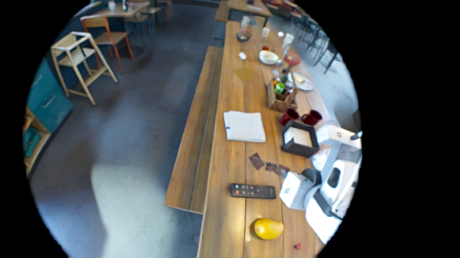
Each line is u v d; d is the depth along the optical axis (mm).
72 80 1940
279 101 822
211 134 1123
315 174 244
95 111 1755
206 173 951
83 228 1076
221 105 874
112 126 1648
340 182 181
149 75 2204
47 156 1382
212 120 1201
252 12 2299
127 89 2003
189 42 2909
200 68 2391
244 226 532
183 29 3297
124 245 1048
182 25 3448
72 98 1860
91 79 1668
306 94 1013
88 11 1774
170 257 1032
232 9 2364
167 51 2644
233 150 710
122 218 1155
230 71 1080
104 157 1437
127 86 2038
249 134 743
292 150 697
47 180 1247
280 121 786
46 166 1322
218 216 547
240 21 4008
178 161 984
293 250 484
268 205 578
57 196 1183
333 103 2217
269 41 1497
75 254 951
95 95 1909
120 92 1963
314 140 691
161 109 1836
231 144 728
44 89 1210
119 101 1869
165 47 2729
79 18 1671
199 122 1180
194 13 4108
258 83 1026
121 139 1564
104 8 1990
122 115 1745
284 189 282
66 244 979
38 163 1326
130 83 2077
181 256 1042
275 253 481
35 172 1269
